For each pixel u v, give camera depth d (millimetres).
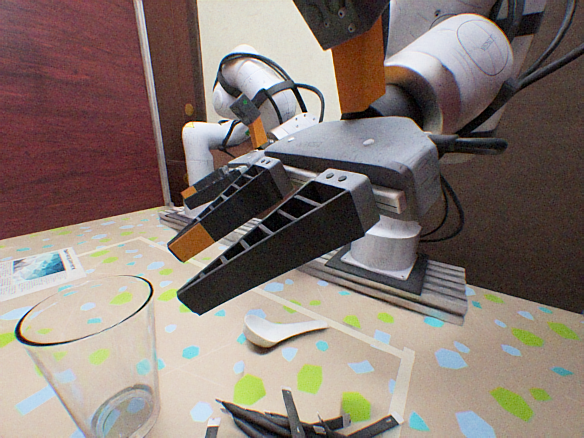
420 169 101
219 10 902
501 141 108
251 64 477
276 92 448
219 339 357
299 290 479
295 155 169
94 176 824
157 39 1134
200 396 277
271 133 425
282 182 186
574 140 585
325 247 118
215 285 113
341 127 165
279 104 452
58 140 732
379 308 433
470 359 334
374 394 284
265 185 180
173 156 1307
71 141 757
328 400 276
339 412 264
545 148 614
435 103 151
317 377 303
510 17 242
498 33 168
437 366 322
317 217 109
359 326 389
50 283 480
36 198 717
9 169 661
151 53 1181
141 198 968
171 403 269
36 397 272
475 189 713
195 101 1077
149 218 885
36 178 708
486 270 753
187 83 1106
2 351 328
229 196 171
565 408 274
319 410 266
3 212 668
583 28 534
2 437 235
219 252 632
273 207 1017
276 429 220
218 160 1116
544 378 309
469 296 474
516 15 235
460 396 284
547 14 556
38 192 718
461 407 272
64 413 257
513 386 298
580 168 592
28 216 710
